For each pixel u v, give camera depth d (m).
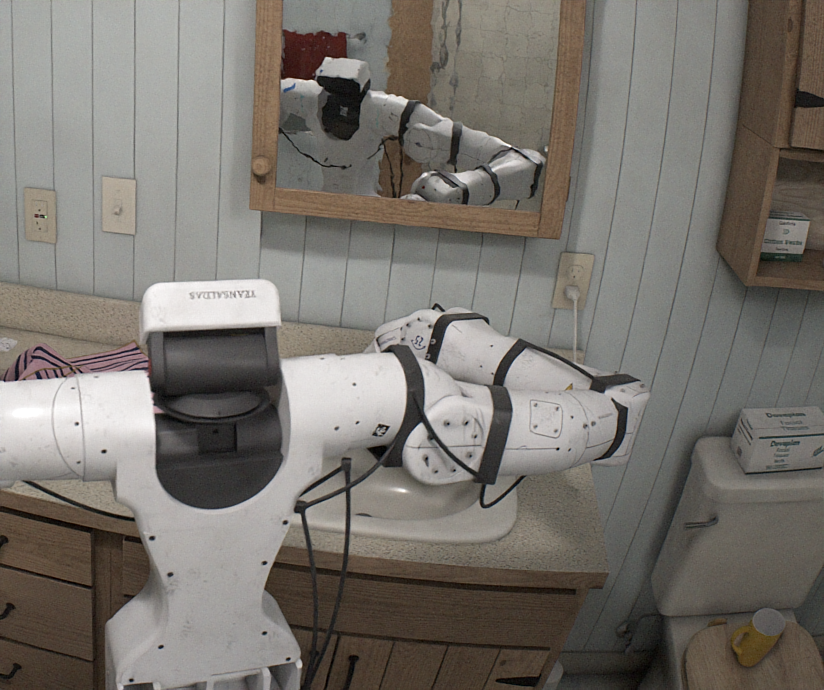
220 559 0.770
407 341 1.127
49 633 1.402
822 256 1.221
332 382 0.773
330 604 1.192
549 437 0.776
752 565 1.258
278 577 1.209
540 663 1.097
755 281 1.171
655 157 1.364
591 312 1.475
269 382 0.776
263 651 0.798
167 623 0.776
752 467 1.248
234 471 0.765
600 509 1.554
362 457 1.488
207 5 1.587
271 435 0.779
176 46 1.627
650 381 1.458
